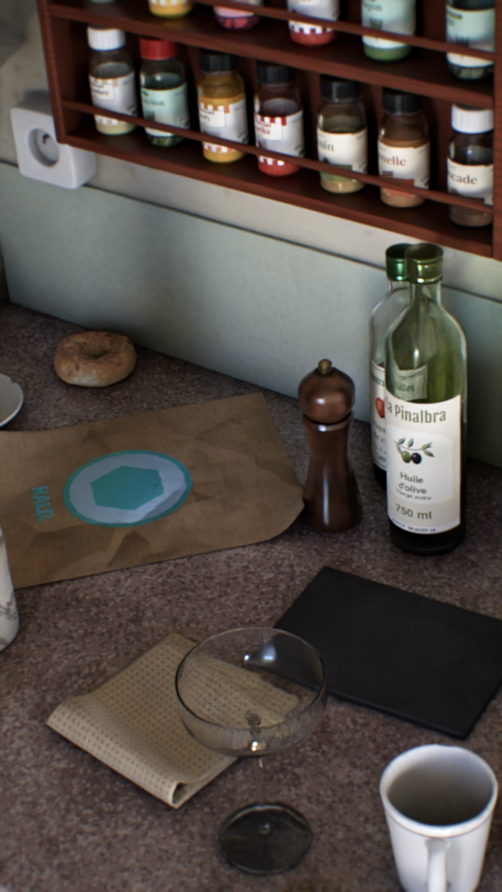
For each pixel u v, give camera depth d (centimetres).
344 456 153.7
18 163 178.7
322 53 144.0
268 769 133.0
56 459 169.5
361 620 145.6
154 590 151.9
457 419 145.3
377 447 159.7
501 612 146.2
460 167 141.4
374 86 149.0
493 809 117.4
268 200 164.7
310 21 141.3
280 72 149.5
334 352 168.9
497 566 151.3
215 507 161.2
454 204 142.0
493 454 162.9
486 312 154.6
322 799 130.0
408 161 145.3
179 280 177.2
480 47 135.0
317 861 125.0
